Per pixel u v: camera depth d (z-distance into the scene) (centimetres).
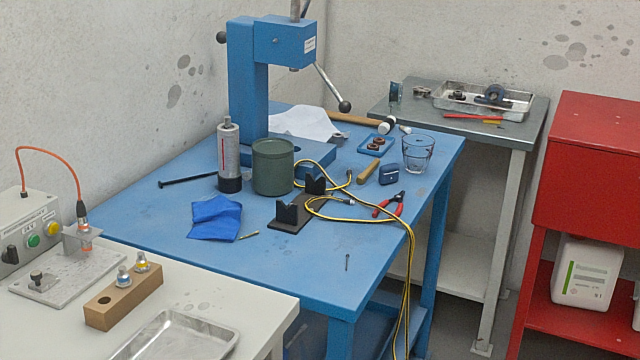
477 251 242.2
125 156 150.8
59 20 123.4
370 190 154.7
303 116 195.2
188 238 132.8
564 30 210.8
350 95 253.2
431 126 195.6
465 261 235.9
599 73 211.7
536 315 209.5
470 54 227.0
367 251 130.6
